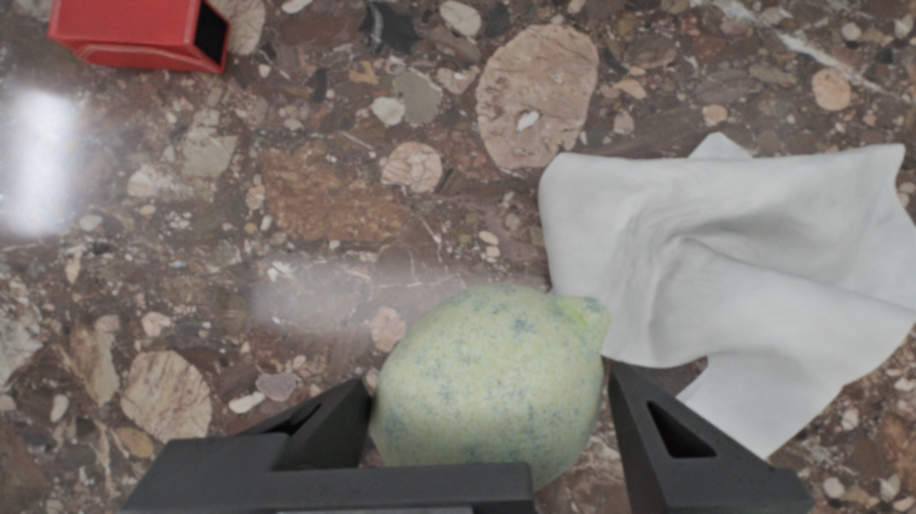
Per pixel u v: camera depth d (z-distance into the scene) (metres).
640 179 0.270
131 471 0.382
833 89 0.344
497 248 0.363
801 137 0.344
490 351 0.111
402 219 0.373
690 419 0.103
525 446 0.107
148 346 0.389
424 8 0.386
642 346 0.340
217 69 0.394
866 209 0.294
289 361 0.374
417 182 0.374
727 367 0.327
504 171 0.367
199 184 0.396
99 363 0.393
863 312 0.238
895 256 0.325
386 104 0.383
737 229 0.314
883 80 0.340
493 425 0.105
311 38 0.396
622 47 0.365
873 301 0.240
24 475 0.392
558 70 0.369
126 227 0.401
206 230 0.392
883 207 0.320
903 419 0.320
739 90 0.352
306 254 0.380
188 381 0.382
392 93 0.383
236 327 0.382
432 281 0.366
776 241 0.310
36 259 0.408
